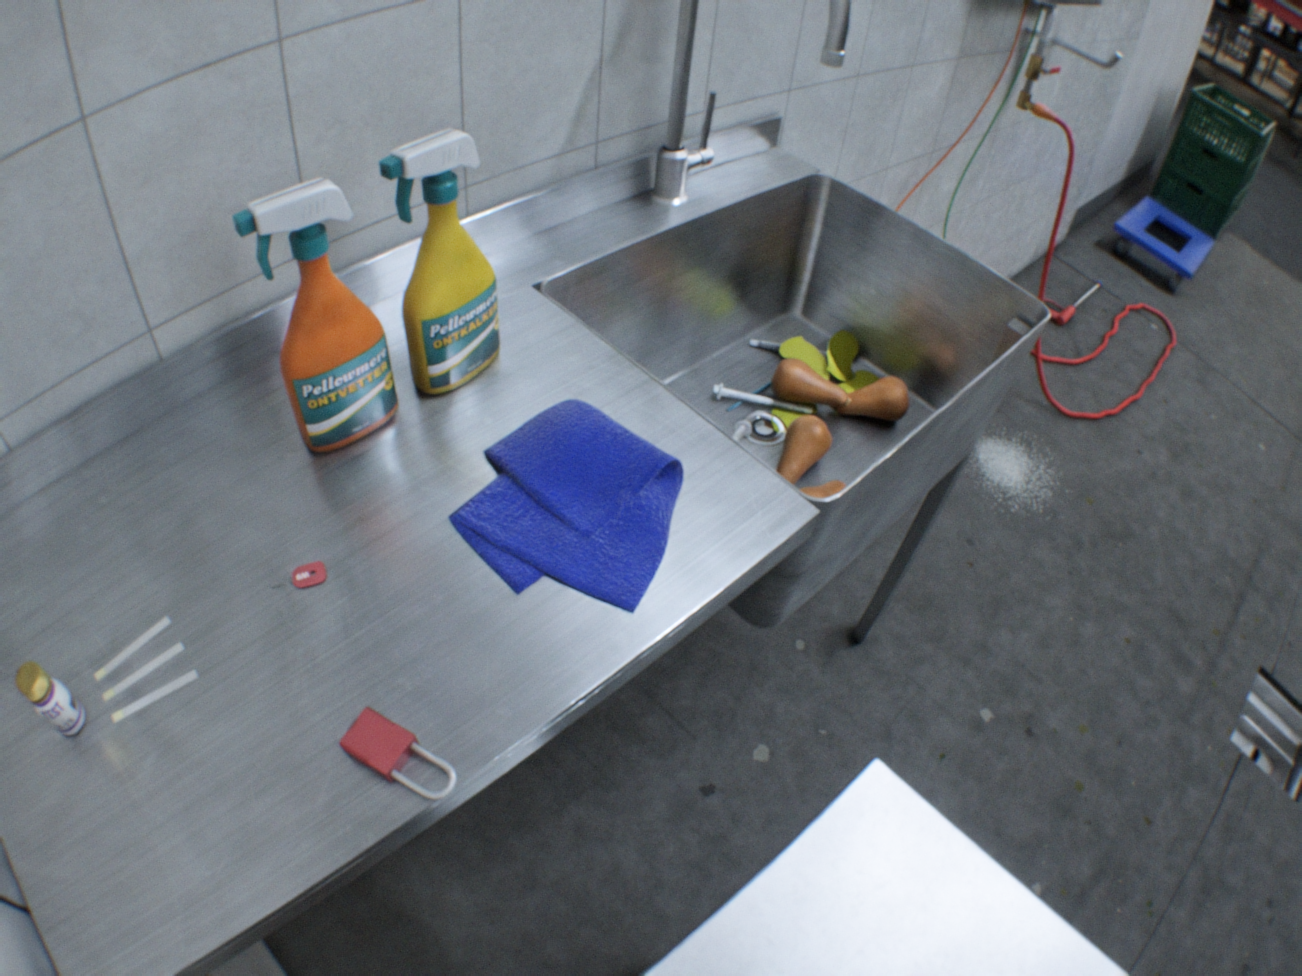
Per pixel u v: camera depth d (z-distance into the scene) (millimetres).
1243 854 1342
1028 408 2242
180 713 550
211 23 538
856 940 524
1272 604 1824
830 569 974
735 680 1612
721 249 1144
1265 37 4841
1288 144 5503
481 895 1281
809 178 1188
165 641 589
